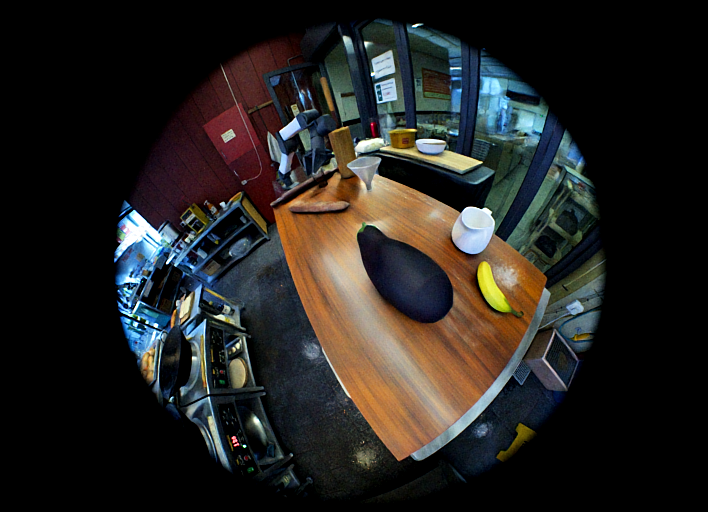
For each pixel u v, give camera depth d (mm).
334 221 486
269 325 1190
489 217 256
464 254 311
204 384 431
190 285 2032
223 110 814
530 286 217
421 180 590
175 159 766
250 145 1296
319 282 354
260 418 613
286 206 665
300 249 442
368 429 607
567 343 362
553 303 464
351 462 460
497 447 283
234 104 846
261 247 1951
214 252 1511
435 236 361
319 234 463
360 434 591
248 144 1270
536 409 312
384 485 314
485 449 311
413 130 612
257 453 401
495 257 284
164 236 971
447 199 534
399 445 131
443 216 398
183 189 1068
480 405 168
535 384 425
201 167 1097
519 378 510
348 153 585
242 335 1044
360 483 341
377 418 169
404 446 128
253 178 1598
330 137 524
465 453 346
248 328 1206
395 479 337
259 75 731
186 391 392
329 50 676
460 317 238
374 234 304
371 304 296
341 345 259
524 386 461
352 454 500
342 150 567
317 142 433
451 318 242
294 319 1185
